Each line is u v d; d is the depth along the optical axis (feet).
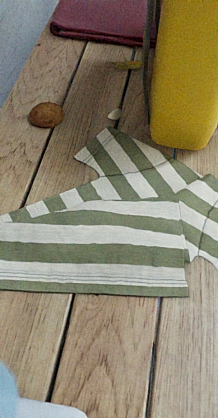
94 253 1.570
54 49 2.520
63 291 1.504
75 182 1.848
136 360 1.365
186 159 1.962
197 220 1.709
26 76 2.337
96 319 1.450
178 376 1.338
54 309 1.468
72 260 1.571
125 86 2.360
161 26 1.632
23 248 1.592
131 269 1.551
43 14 3.113
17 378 1.318
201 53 1.602
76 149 1.980
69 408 1.071
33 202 1.769
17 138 2.015
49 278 1.536
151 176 1.876
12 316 1.447
